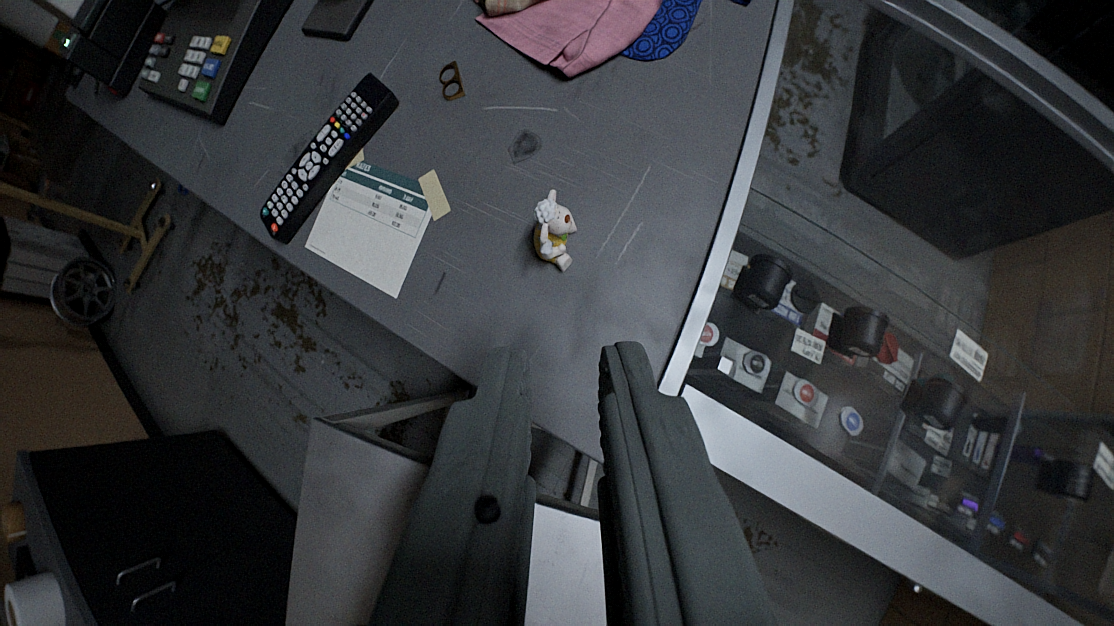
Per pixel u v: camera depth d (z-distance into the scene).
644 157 0.273
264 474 1.466
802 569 0.871
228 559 0.939
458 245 0.308
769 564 0.907
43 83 3.998
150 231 1.981
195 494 1.076
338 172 0.347
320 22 0.386
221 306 1.664
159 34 0.472
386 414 0.643
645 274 0.263
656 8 0.268
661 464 0.050
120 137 0.547
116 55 0.509
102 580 0.623
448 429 0.067
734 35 0.261
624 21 0.273
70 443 1.211
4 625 0.551
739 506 0.965
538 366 0.278
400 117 0.343
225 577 0.878
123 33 0.500
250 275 1.625
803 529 0.890
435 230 0.316
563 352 0.274
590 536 0.360
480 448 0.061
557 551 0.367
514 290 0.290
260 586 0.927
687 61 0.271
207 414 1.613
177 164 0.456
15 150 3.407
